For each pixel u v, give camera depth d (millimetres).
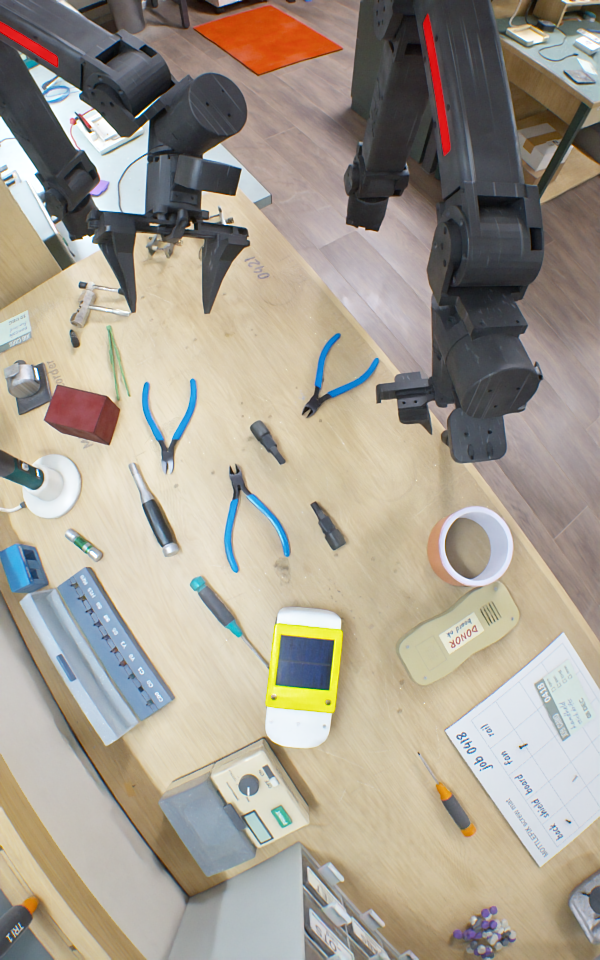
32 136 492
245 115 376
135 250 680
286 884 338
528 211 285
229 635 499
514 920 362
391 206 1869
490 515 496
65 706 463
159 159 401
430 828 417
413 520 544
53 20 326
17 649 470
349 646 495
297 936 254
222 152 921
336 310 642
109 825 385
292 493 555
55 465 552
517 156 284
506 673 480
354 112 2104
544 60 1157
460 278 309
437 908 377
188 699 472
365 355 618
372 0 1517
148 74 362
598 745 439
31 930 193
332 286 1721
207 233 457
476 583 470
